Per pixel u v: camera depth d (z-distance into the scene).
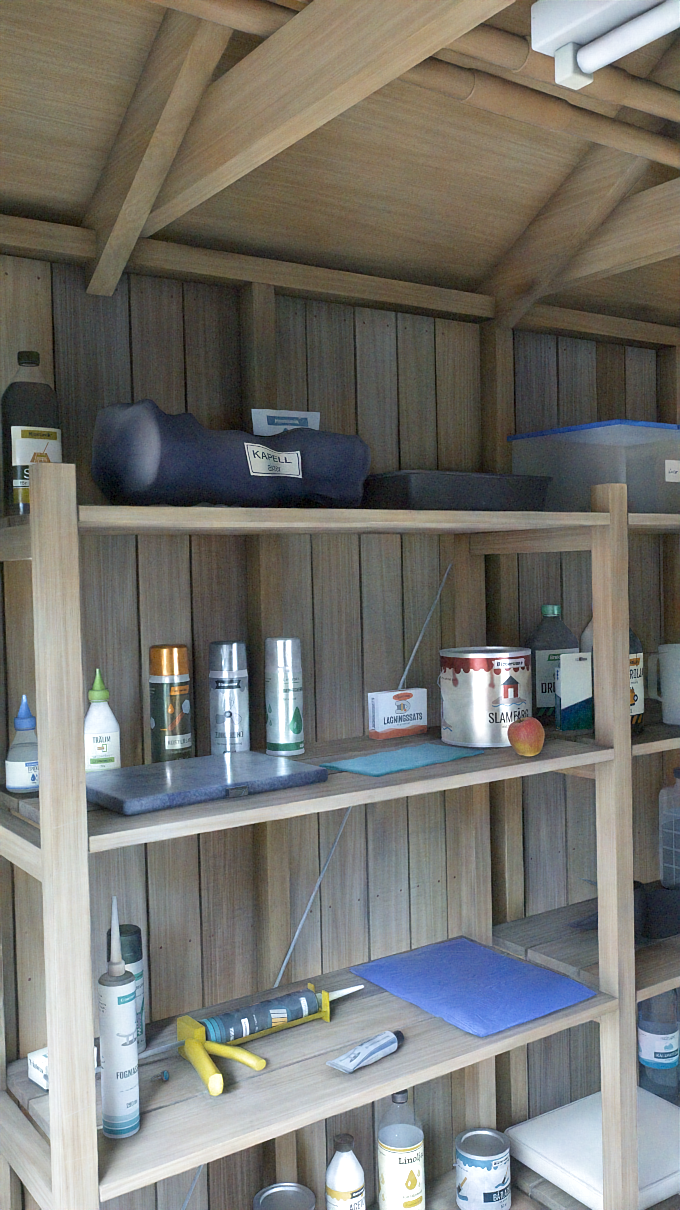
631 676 1.950
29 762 1.569
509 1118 2.273
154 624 1.843
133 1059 1.432
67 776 1.284
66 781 1.283
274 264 1.917
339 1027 1.750
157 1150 1.390
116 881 1.811
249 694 1.950
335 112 1.306
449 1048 1.664
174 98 1.497
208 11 1.307
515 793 2.265
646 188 2.149
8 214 1.710
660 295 2.502
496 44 1.426
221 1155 1.405
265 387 1.909
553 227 2.078
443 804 2.213
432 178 1.937
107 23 1.480
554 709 2.096
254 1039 1.713
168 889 1.863
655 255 1.949
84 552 1.773
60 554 1.276
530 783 2.358
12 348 1.699
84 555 1.773
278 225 1.918
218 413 1.909
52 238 1.687
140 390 1.825
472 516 1.642
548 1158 2.111
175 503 1.499
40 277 1.723
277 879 1.933
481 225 2.090
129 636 1.820
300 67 1.300
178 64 1.466
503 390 2.234
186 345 1.872
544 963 2.051
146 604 1.835
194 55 1.448
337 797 1.504
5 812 1.534
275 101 1.350
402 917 2.156
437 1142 2.213
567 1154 2.111
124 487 1.416
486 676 1.865
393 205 1.966
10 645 1.702
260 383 1.903
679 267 2.427
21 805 1.509
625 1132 1.857
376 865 2.118
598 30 1.026
